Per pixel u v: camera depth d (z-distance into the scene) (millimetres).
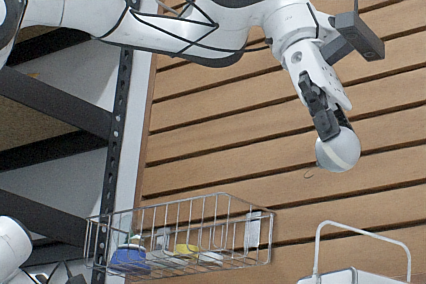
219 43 1865
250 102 2533
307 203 2350
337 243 2246
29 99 2596
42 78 3103
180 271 2491
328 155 1719
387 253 2162
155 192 2629
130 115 2810
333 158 1717
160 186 2625
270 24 1837
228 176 2498
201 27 1857
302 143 2395
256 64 2562
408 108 2270
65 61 3061
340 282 1556
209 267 2441
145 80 2820
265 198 2407
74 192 2848
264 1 1833
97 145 2832
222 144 2544
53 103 2647
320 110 1729
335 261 2234
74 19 1752
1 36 1622
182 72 2712
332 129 1717
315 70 1757
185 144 2620
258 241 2369
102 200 2698
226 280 2397
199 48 1883
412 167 2195
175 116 2674
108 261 2516
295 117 2433
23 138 2948
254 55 2576
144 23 1779
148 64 2833
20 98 2577
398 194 2194
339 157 1716
